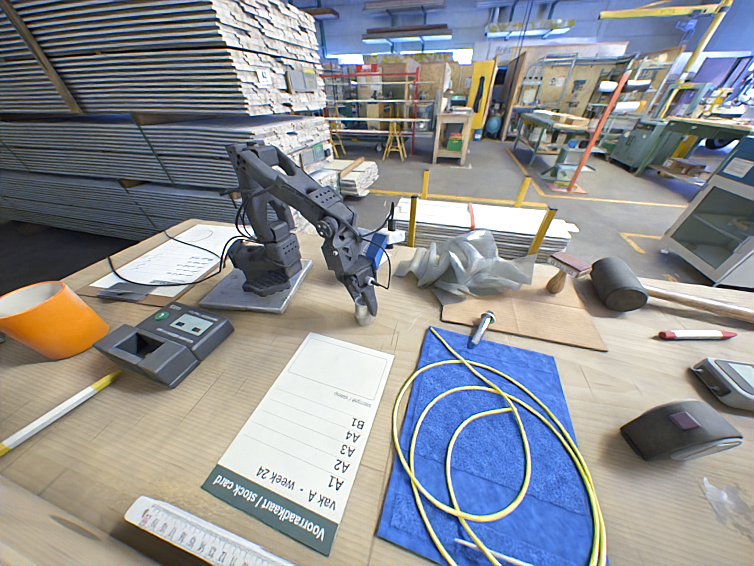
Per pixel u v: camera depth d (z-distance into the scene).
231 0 1.069
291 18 1.415
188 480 0.242
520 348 0.359
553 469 0.244
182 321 0.367
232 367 0.343
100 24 1.130
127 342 0.331
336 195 0.319
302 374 0.331
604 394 0.308
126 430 0.279
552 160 5.240
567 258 0.417
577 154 5.728
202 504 0.228
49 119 1.995
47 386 0.321
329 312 0.427
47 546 0.147
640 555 0.200
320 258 0.567
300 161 1.741
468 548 0.202
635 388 0.314
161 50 1.213
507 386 0.313
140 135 1.495
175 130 1.426
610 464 0.250
